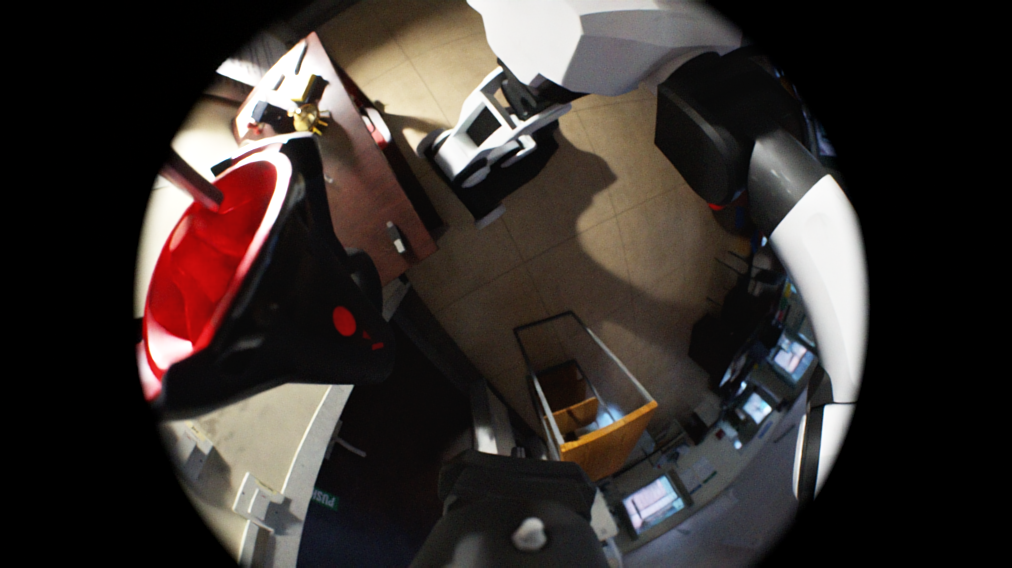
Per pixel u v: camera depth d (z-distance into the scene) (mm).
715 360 1804
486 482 101
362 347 148
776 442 1631
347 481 388
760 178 56
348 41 398
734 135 58
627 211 1296
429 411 1024
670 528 2687
